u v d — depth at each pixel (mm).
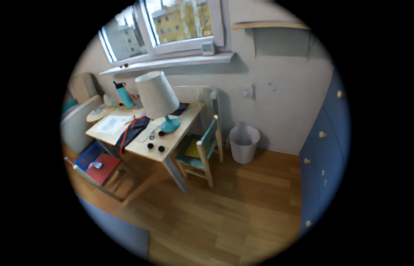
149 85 565
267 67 730
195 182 1055
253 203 861
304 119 847
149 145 677
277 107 874
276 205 820
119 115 1070
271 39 623
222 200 914
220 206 884
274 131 1019
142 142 743
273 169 1026
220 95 988
